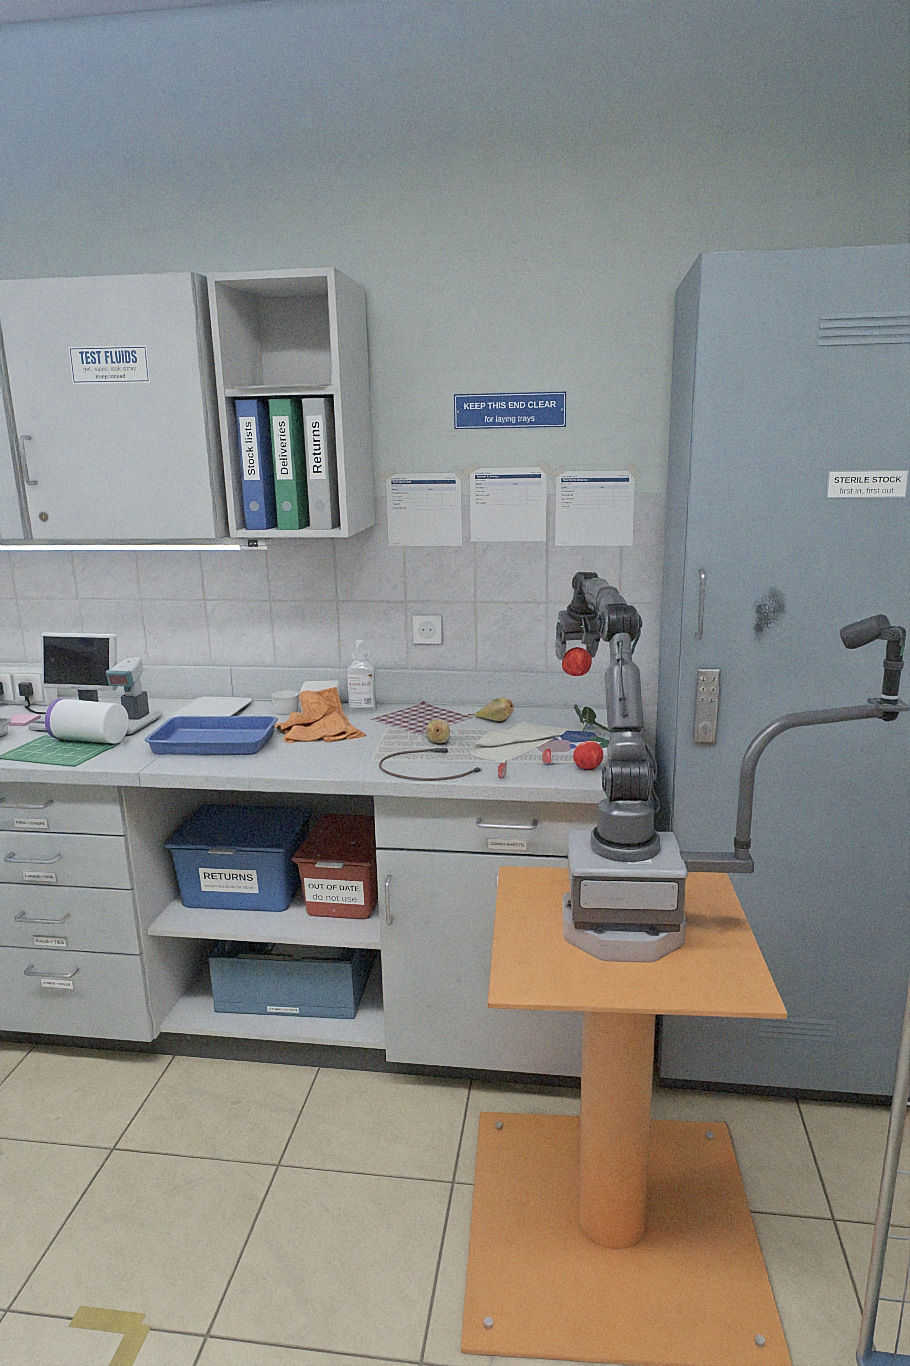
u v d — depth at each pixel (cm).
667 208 220.6
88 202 239.3
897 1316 173.5
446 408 241.1
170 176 234.6
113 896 229.0
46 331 215.6
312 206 231.8
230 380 221.4
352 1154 215.1
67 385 218.5
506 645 256.7
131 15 225.4
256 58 224.2
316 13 219.6
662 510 240.5
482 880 213.1
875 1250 146.0
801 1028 218.5
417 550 252.7
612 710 165.9
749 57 209.7
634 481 239.2
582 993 154.8
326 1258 188.1
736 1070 224.3
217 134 230.3
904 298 172.4
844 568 187.6
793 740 199.2
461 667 260.4
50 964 237.8
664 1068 227.0
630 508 241.3
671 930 164.2
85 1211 200.7
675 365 221.4
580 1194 190.8
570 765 212.4
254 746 222.8
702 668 197.6
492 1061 226.8
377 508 251.1
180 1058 249.4
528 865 210.3
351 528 226.2
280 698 253.0
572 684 254.7
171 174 234.5
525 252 227.8
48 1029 243.9
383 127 224.5
